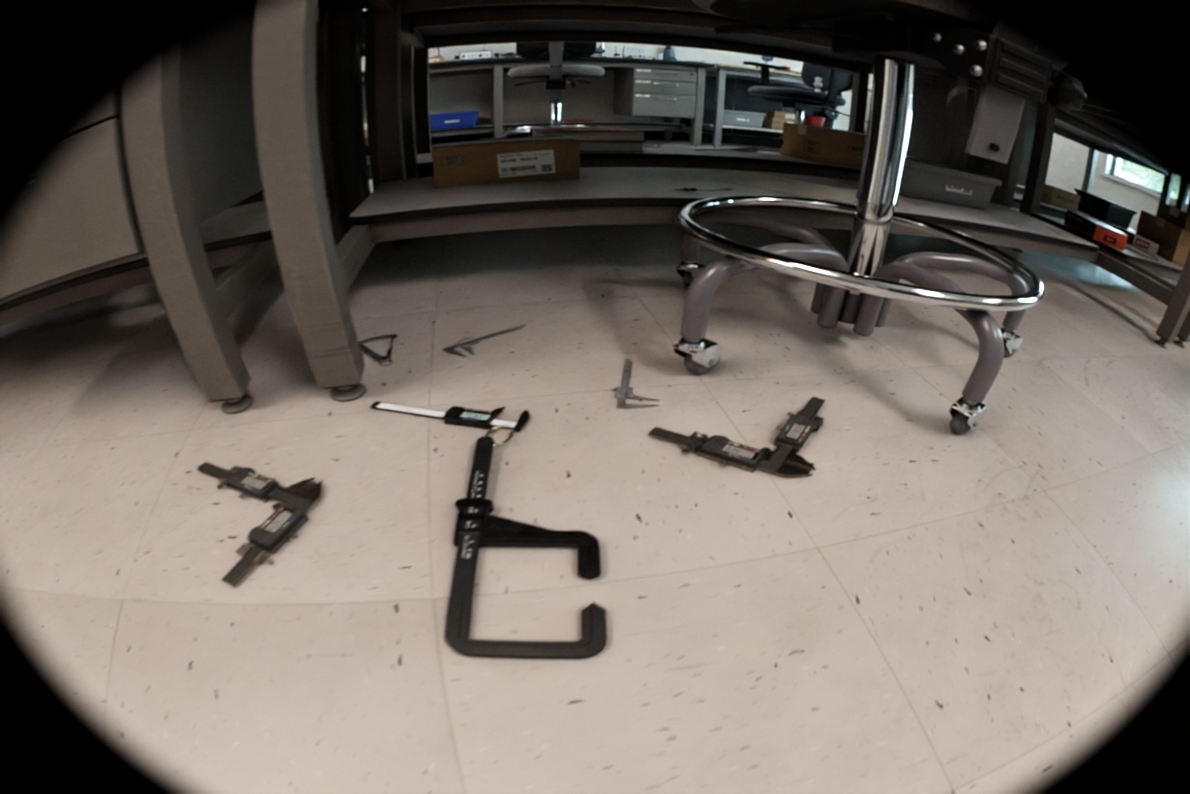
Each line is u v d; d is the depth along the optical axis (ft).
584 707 1.089
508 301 2.941
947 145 4.793
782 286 3.240
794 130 5.243
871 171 1.918
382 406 2.065
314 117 1.339
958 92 4.165
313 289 1.719
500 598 1.365
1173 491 1.618
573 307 2.874
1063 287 3.991
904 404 2.164
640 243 3.895
